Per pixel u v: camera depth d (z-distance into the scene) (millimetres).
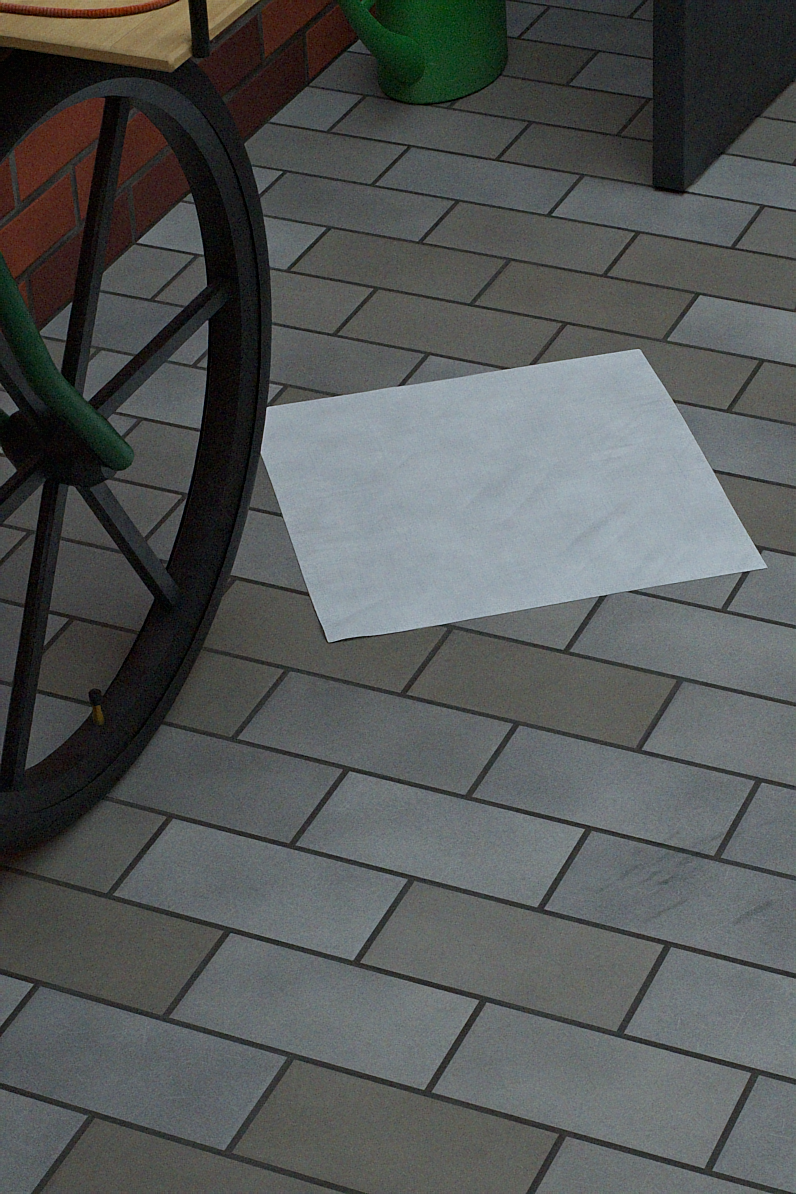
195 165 2329
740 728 2457
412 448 2827
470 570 2655
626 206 3241
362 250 3166
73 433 2195
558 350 2981
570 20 3664
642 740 2446
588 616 2594
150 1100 2106
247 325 2454
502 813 2370
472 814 2369
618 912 2268
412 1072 2126
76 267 3078
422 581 2641
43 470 2196
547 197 3262
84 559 2682
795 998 2184
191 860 2327
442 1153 2058
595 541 2690
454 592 2626
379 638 2572
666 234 3185
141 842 2347
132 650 2480
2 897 2293
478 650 2555
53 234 3016
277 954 2234
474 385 2924
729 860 2317
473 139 3387
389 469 2798
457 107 3459
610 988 2197
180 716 2484
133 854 2334
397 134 3402
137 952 2238
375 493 2763
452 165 3332
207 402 2499
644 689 2504
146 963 2227
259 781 2409
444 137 3393
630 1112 2089
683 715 2473
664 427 2852
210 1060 2139
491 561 2666
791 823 2353
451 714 2480
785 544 2683
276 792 2397
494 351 2981
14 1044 2155
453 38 3425
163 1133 2078
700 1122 2079
